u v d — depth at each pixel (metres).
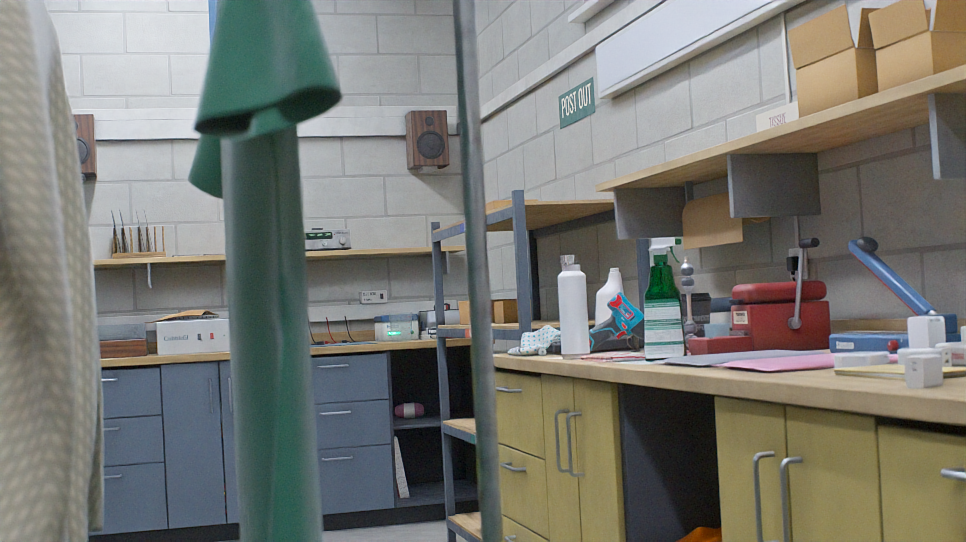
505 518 3.561
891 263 2.709
